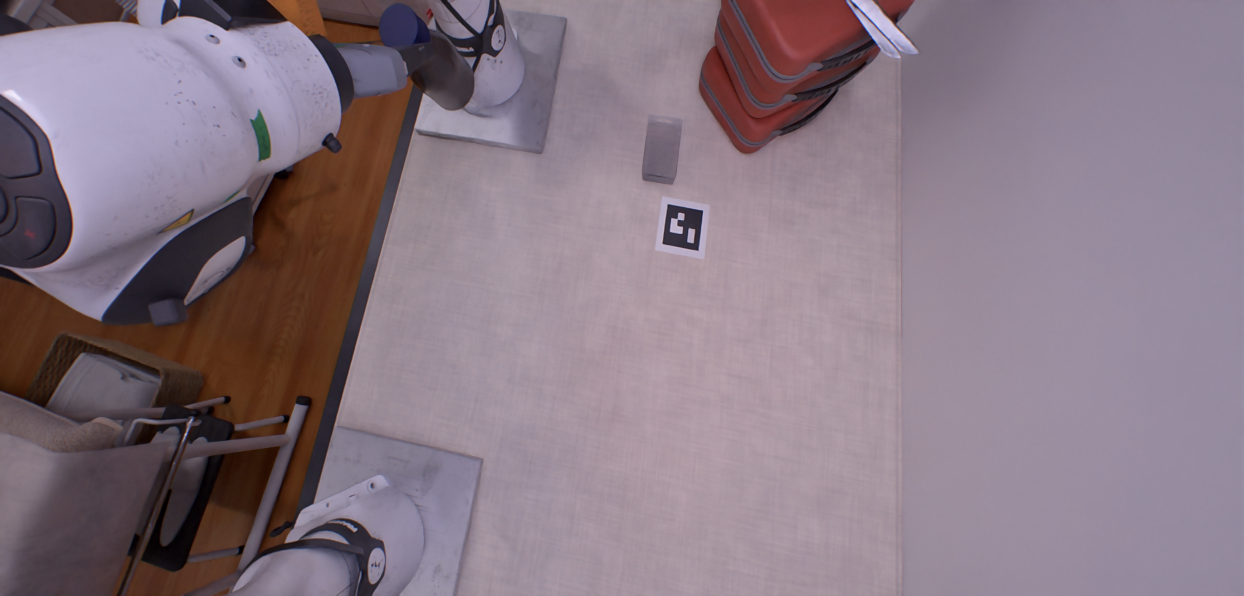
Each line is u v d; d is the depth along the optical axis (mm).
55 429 712
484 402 700
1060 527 414
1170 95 371
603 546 646
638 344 710
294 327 1482
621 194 770
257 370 1454
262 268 1535
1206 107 346
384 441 676
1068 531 406
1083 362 413
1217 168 334
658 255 742
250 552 1293
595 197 771
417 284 749
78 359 1334
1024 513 452
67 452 705
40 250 173
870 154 767
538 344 717
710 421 679
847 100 792
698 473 663
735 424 676
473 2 623
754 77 635
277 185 1606
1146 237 375
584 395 696
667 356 704
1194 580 316
